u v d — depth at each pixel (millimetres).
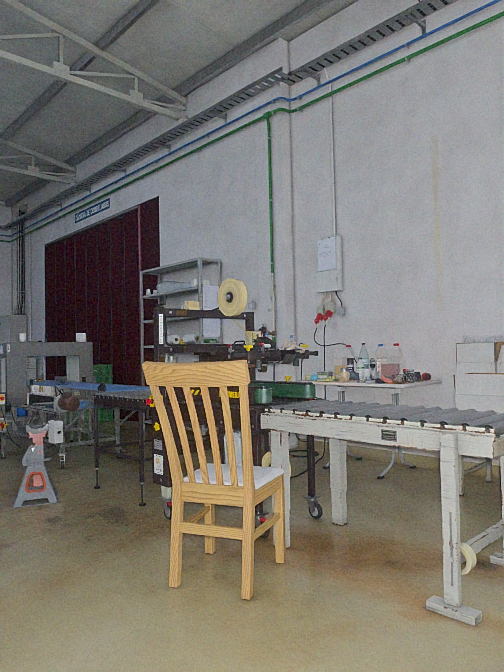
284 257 5574
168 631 1932
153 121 7472
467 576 2339
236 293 3380
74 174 9315
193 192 6763
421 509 3340
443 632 1879
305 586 2283
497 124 4097
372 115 4949
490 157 4137
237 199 6133
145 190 7616
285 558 2562
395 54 4767
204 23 5639
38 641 1875
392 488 3863
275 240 5664
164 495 3263
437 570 2412
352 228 5114
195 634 1908
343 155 5197
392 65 4722
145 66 6473
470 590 2202
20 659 1763
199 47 6034
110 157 8398
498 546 2681
